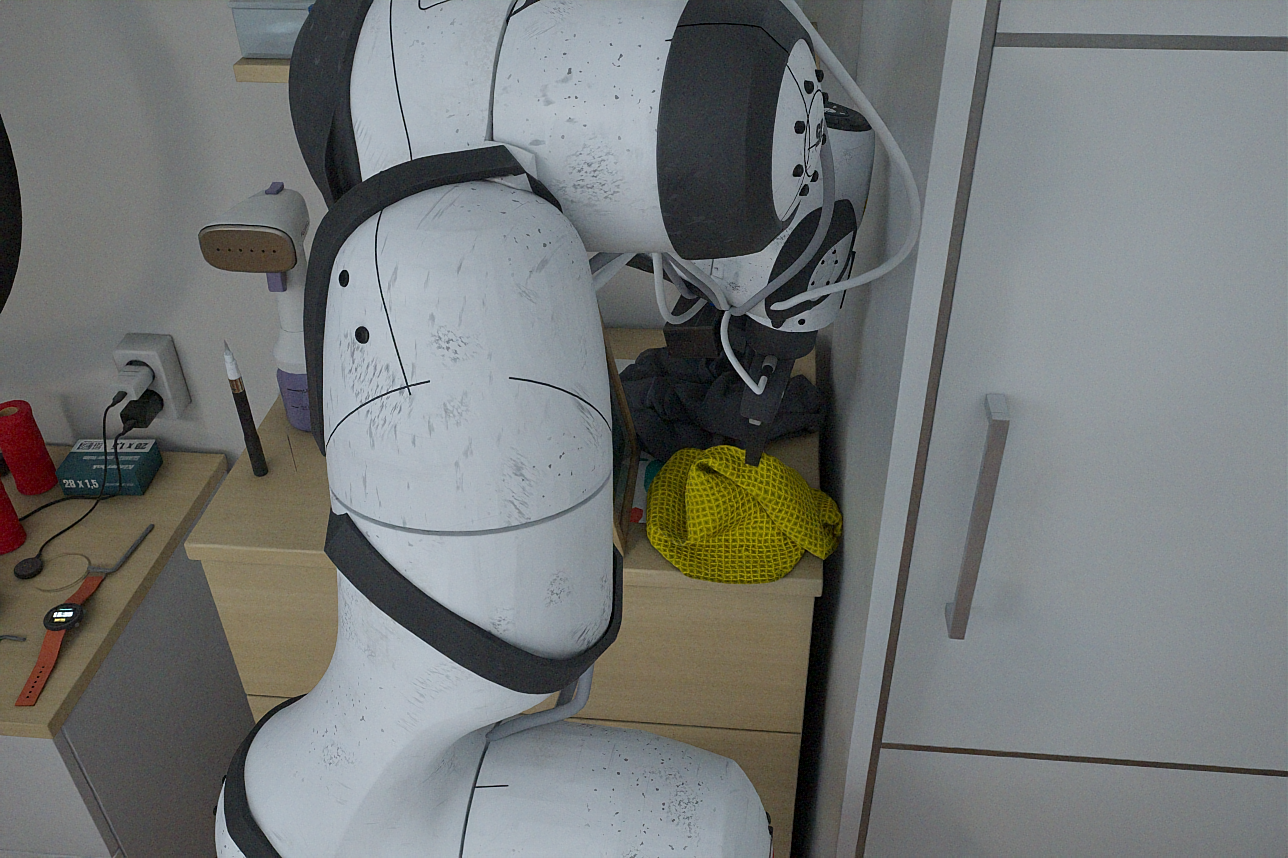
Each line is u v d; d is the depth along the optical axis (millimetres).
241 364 1559
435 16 426
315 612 1176
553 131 411
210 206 1418
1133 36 631
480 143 416
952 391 780
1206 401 765
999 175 687
